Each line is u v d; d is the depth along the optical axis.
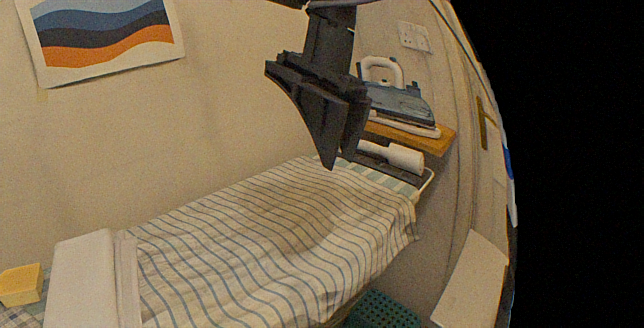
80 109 0.705
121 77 0.704
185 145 0.791
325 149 0.340
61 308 0.514
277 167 0.790
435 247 0.826
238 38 0.740
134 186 0.789
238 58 0.756
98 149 0.741
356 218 0.540
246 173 0.862
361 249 0.474
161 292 0.555
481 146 0.499
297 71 0.348
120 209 0.797
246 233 0.616
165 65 0.719
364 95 0.312
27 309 0.615
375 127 0.755
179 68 0.729
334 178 0.678
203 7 0.694
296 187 0.696
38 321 0.578
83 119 0.713
